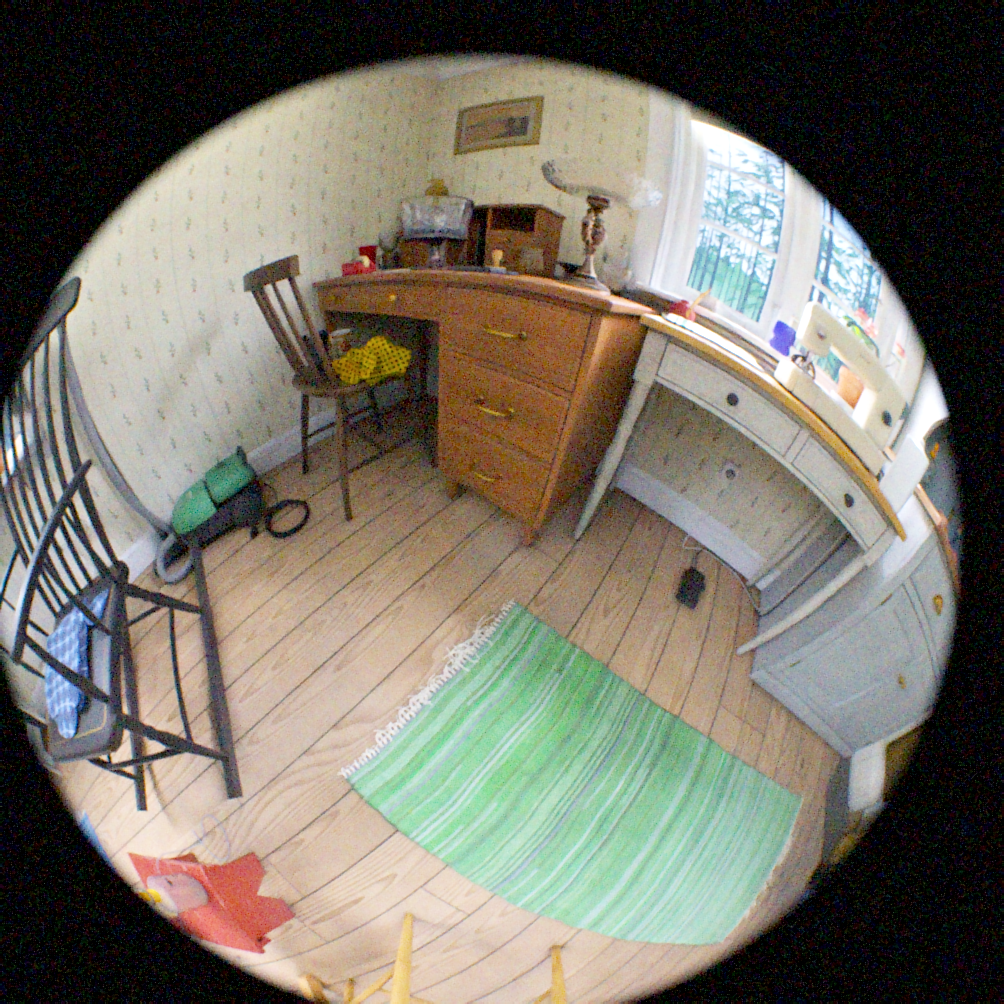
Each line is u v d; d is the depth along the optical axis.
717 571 0.967
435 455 1.249
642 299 0.670
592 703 0.669
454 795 0.517
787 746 0.484
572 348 0.474
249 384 0.857
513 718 0.644
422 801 0.501
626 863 0.372
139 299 0.269
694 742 0.573
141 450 0.586
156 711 0.462
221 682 0.583
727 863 0.269
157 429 0.613
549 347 0.502
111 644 0.237
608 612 0.844
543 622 0.811
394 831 0.447
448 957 0.186
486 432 0.762
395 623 0.784
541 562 0.944
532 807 0.502
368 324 1.109
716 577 0.948
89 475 0.402
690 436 0.873
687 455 0.923
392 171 0.545
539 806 0.503
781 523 0.743
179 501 0.737
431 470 1.185
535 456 0.706
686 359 0.450
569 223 0.612
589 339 0.443
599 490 0.826
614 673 0.725
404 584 0.861
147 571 0.752
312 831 0.406
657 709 0.649
